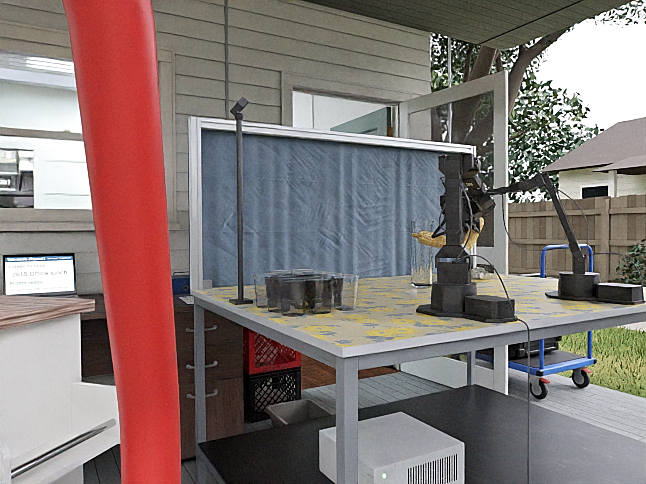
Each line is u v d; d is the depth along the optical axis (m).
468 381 2.762
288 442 2.012
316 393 3.322
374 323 1.257
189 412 2.317
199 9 3.010
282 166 2.232
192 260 1.995
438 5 3.430
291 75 3.311
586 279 1.646
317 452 1.919
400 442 1.664
